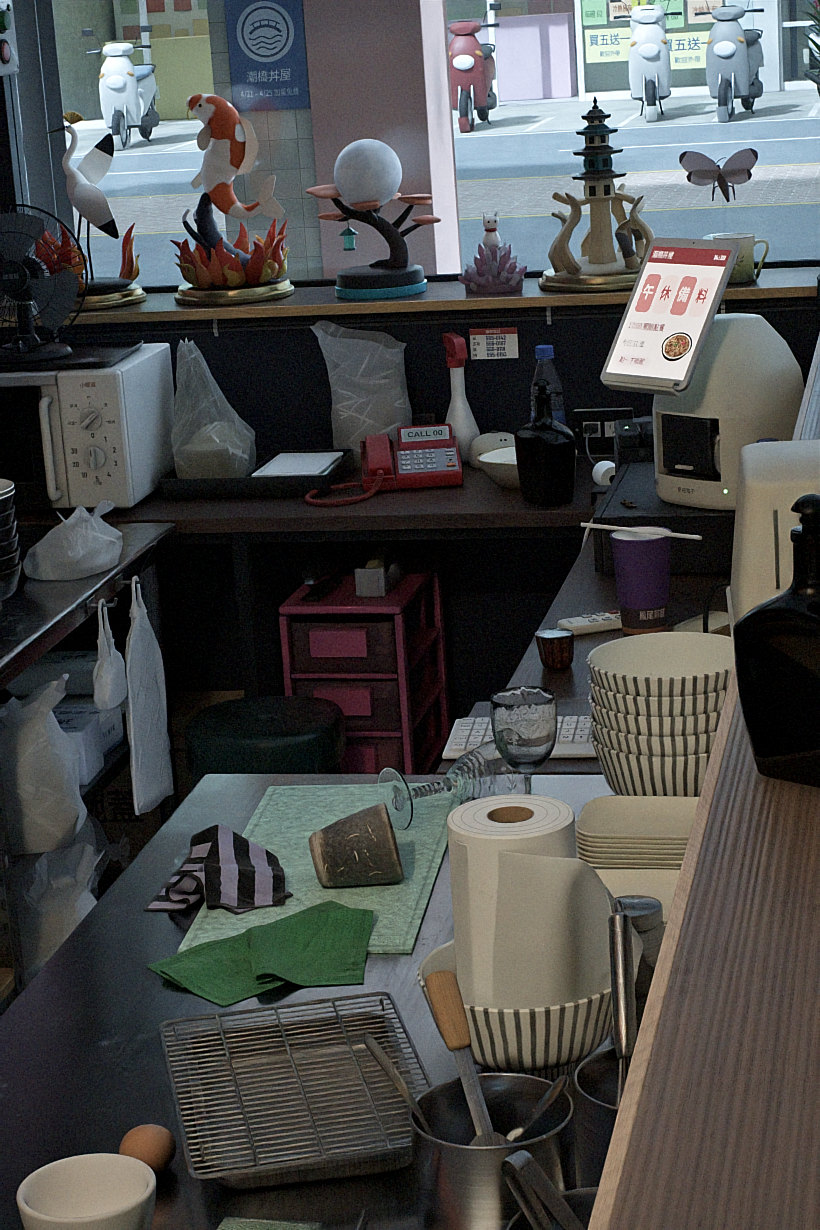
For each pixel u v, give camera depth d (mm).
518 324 4850
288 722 4394
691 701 2715
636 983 2337
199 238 5046
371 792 2957
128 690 4113
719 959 1616
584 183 4862
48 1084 2242
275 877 2663
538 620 5005
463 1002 2178
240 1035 2249
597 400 4859
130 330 5015
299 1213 1980
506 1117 1938
